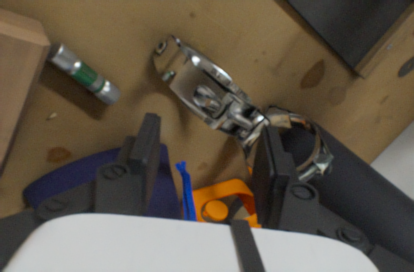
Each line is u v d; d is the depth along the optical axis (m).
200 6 0.243
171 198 0.255
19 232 0.109
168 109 0.288
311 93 0.370
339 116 0.428
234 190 0.379
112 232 0.094
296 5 0.279
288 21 0.291
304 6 0.284
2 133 0.200
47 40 0.184
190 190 0.280
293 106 0.369
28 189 0.262
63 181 0.250
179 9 0.237
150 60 0.251
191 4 0.239
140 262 0.085
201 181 0.373
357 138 0.489
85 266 0.083
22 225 0.111
